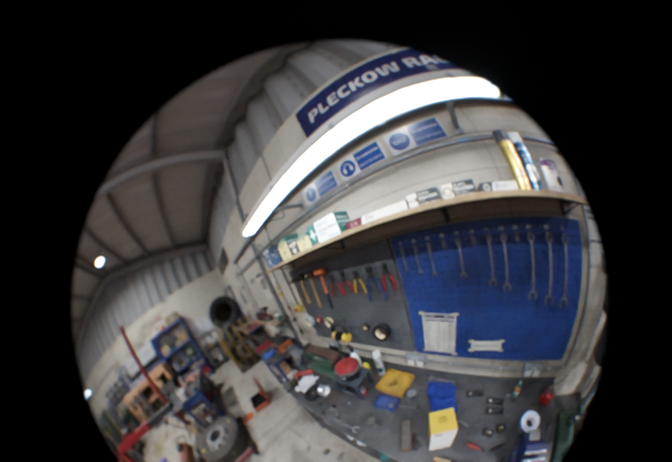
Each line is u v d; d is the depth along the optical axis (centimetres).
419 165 53.0
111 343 157.0
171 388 243.4
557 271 25.8
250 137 109.4
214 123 74.5
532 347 47.2
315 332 198.0
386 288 101.4
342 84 32.0
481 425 55.2
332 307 136.1
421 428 75.8
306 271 145.3
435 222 65.0
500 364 68.5
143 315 296.5
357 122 25.8
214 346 507.4
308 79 33.8
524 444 20.1
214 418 221.9
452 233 60.3
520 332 52.0
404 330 107.9
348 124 26.6
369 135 55.2
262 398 276.8
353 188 81.2
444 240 64.5
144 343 265.0
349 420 102.1
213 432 177.1
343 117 25.0
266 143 97.9
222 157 132.8
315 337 205.4
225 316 545.2
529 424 30.7
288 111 64.1
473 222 50.8
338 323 134.4
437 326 89.4
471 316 71.7
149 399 213.4
